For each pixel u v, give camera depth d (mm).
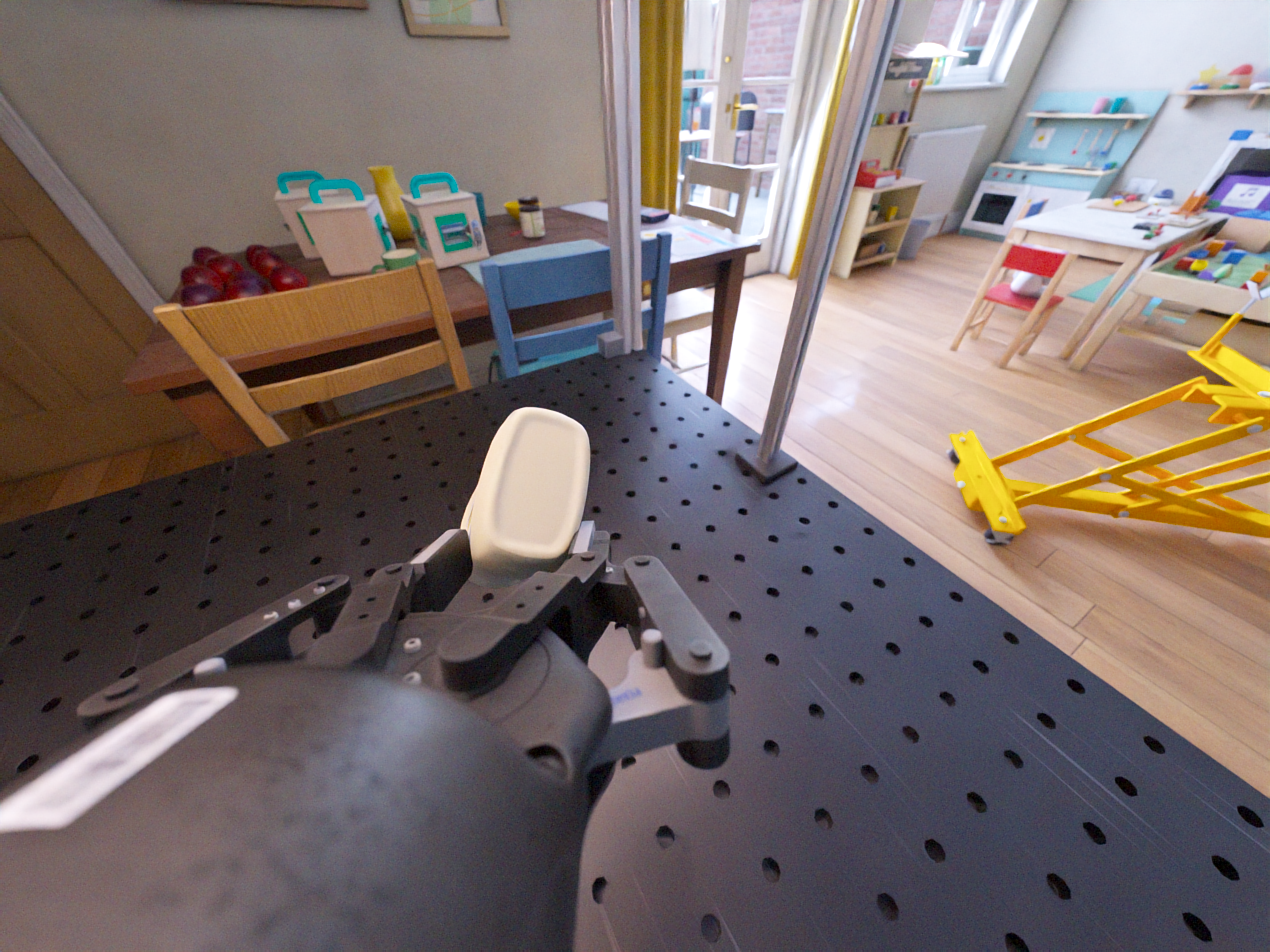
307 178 1198
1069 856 283
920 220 3410
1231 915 262
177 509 540
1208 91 2754
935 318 2621
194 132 1421
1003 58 3252
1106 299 2001
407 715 52
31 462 1671
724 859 285
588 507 526
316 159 1602
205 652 102
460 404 707
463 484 562
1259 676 1043
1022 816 298
